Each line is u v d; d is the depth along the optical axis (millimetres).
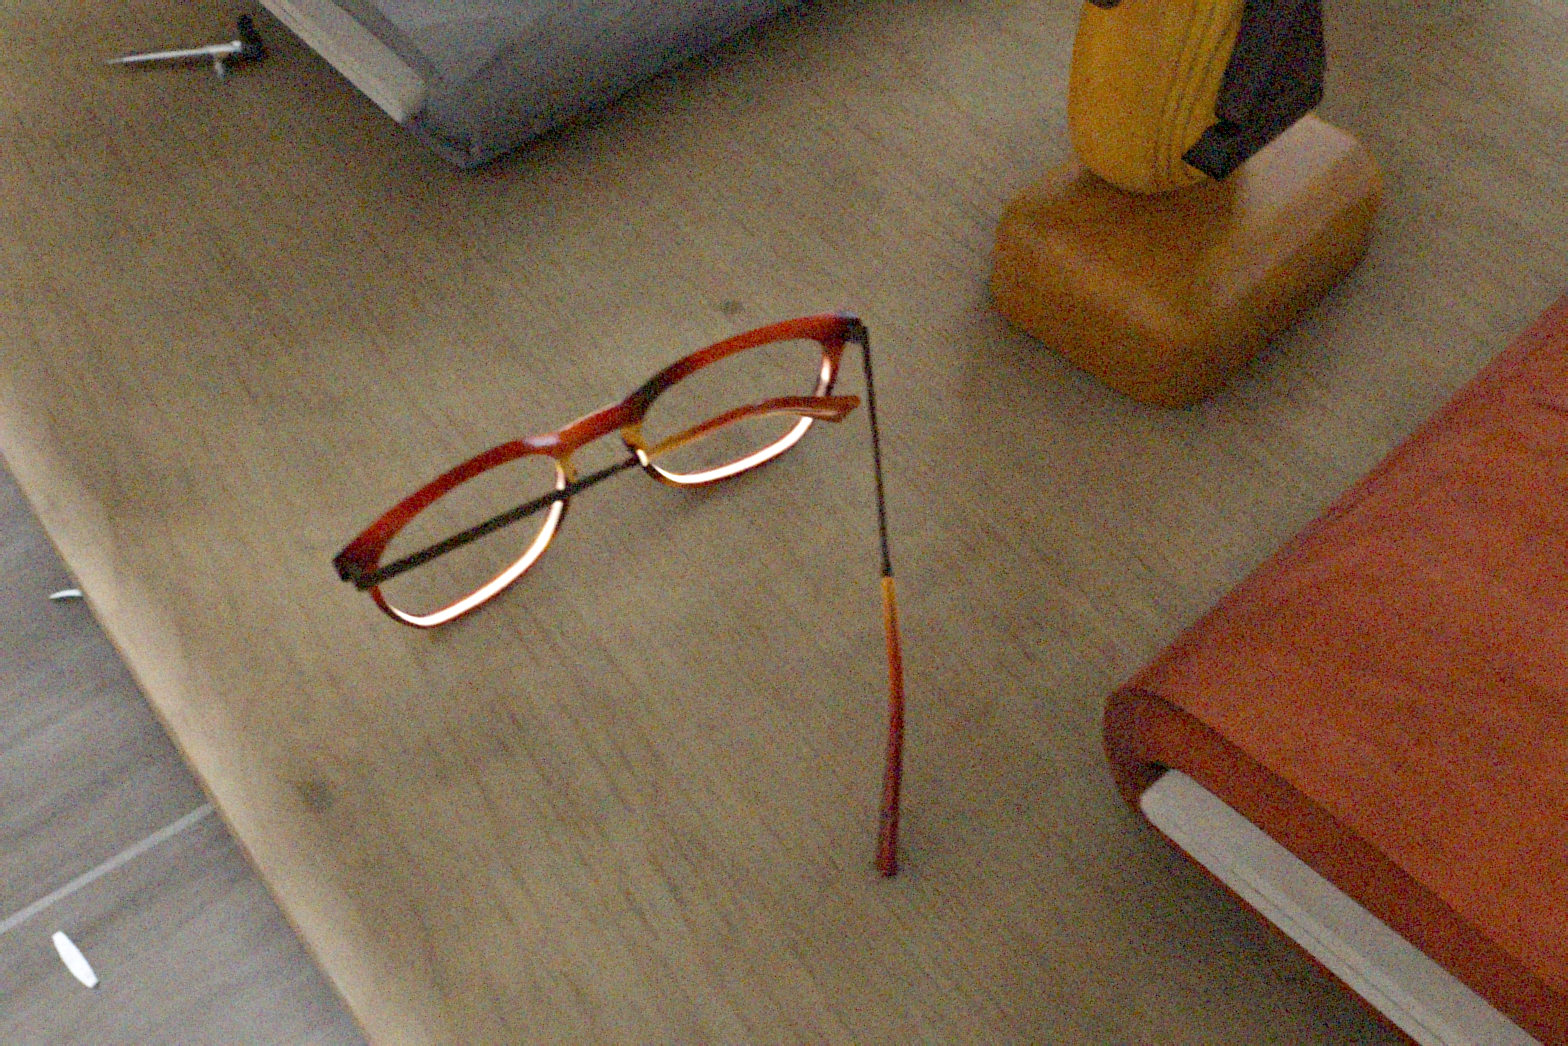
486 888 393
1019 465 468
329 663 431
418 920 388
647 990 377
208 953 602
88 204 539
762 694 424
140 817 635
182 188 543
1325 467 466
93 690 670
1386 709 360
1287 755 355
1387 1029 368
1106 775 409
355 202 537
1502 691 360
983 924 386
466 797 407
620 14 533
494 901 391
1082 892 390
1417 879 335
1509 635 369
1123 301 466
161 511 462
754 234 525
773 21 592
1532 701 358
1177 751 370
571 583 445
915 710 421
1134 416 478
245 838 401
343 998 378
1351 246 499
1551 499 392
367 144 554
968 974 378
